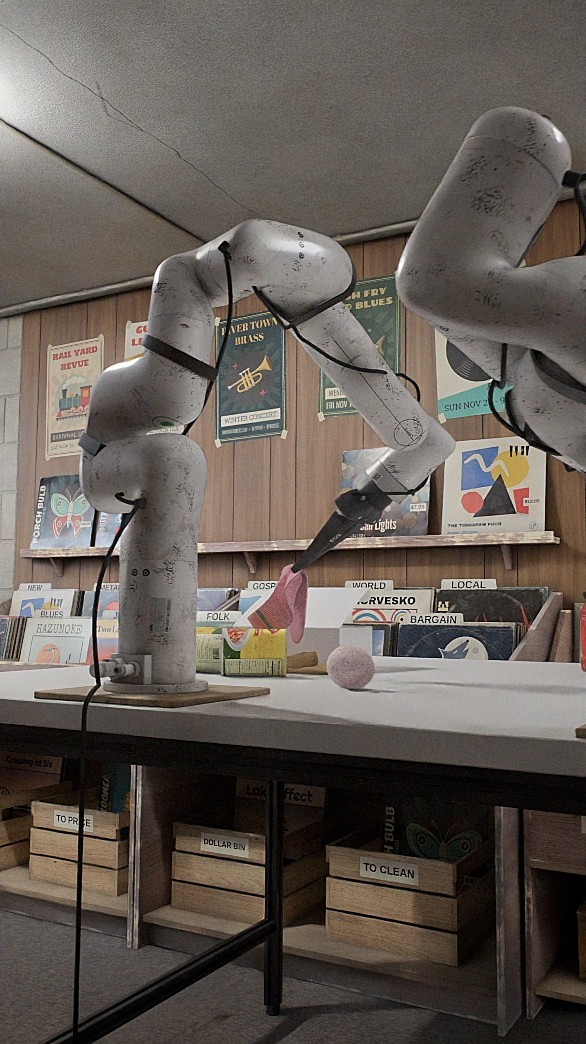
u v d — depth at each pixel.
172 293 1.167
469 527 2.816
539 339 0.707
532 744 0.792
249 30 1.996
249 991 2.311
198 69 2.141
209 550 3.245
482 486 2.827
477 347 0.867
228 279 1.162
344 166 2.604
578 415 0.806
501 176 0.694
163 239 3.129
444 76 2.162
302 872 2.620
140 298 3.600
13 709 1.091
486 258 0.697
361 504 1.443
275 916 2.189
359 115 2.335
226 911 2.584
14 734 1.110
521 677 1.507
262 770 0.930
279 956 2.198
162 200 2.830
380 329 3.074
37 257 3.299
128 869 2.826
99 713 1.027
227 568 3.294
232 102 2.280
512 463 2.797
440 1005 2.203
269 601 1.532
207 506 3.359
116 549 3.453
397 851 2.668
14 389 3.902
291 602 1.508
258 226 1.164
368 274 3.114
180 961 2.504
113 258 3.302
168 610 1.097
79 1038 1.606
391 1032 2.093
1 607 3.594
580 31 1.990
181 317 1.157
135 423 1.186
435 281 0.695
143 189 2.757
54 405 3.777
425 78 2.170
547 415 0.827
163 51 2.073
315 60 2.103
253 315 3.330
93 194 2.793
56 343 3.802
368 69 2.136
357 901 2.394
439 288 0.694
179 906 2.663
